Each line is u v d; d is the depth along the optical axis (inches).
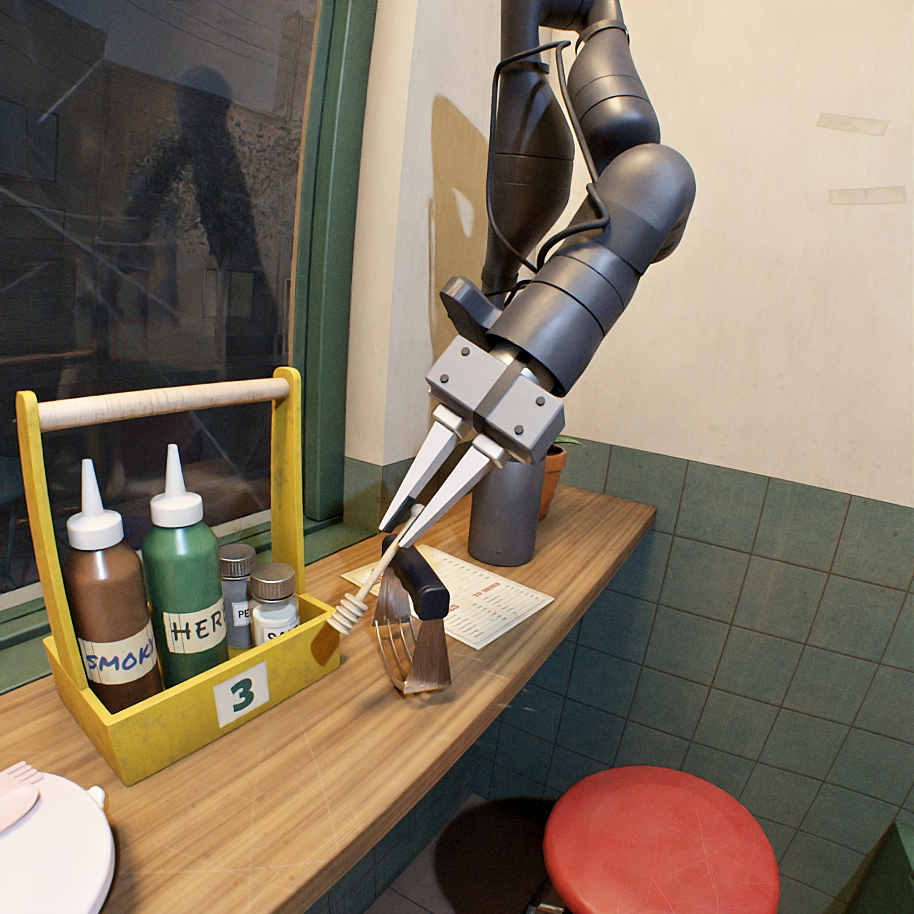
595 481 42.31
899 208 27.12
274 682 16.23
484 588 25.48
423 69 25.51
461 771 51.50
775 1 28.00
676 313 36.58
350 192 27.30
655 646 41.91
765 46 28.92
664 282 36.57
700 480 37.87
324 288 27.53
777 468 34.73
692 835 22.85
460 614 23.02
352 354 30.14
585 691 46.13
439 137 28.13
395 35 24.69
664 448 38.91
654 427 39.03
